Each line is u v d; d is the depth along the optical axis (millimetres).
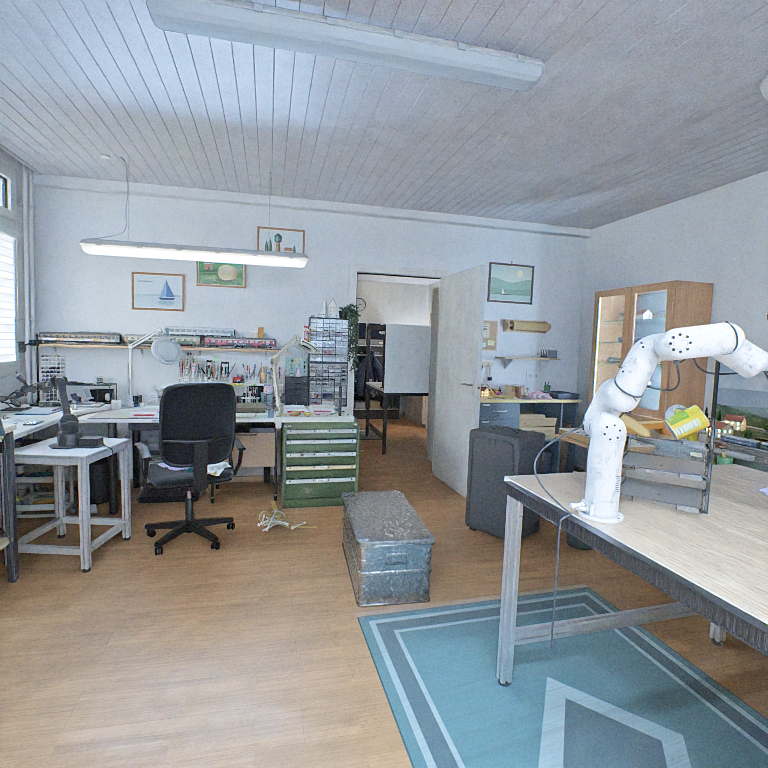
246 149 3177
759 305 3253
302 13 1739
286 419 3724
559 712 1717
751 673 1950
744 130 2631
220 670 1892
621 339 4189
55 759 1447
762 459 2283
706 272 3664
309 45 1813
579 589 2622
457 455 4313
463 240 4775
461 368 4251
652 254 4198
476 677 1895
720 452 2373
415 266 4677
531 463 3224
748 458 2240
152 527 3104
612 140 2846
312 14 1749
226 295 4277
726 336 1204
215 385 2848
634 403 1345
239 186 3963
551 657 2031
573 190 3786
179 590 2486
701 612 968
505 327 4909
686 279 3846
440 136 2891
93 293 4015
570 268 5093
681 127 2637
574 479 1808
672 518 1409
